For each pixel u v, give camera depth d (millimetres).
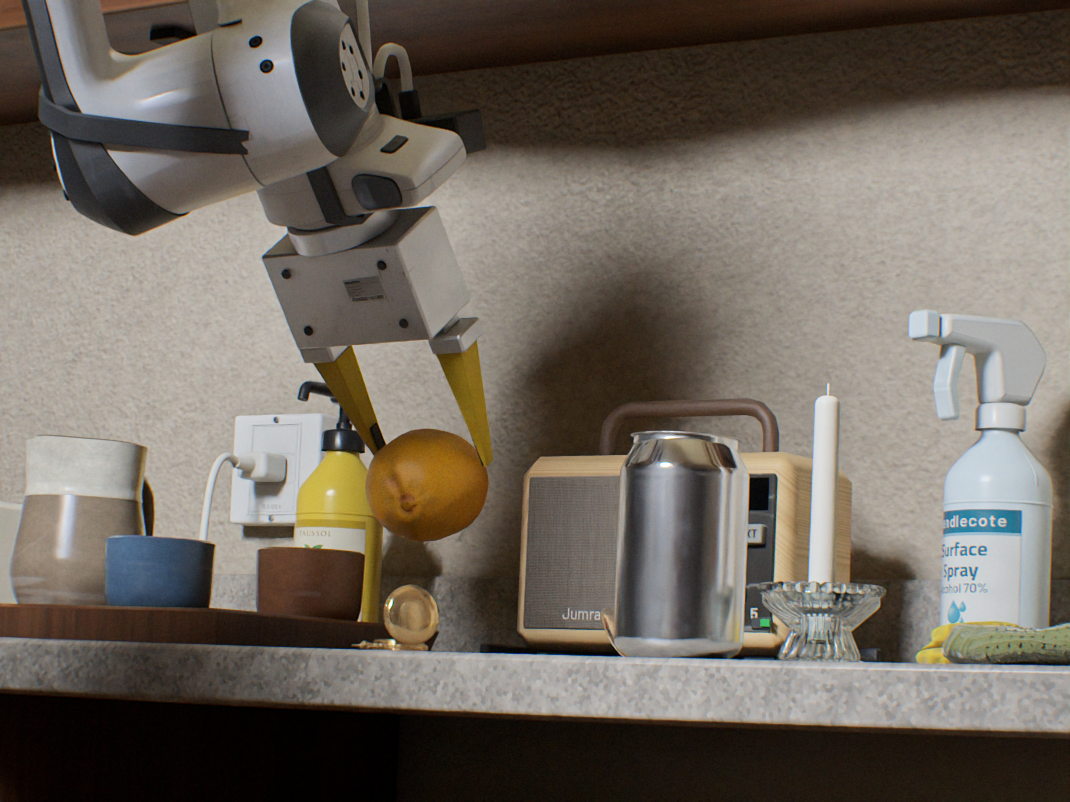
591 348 1930
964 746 1726
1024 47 1775
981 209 1779
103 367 2178
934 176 1800
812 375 1832
